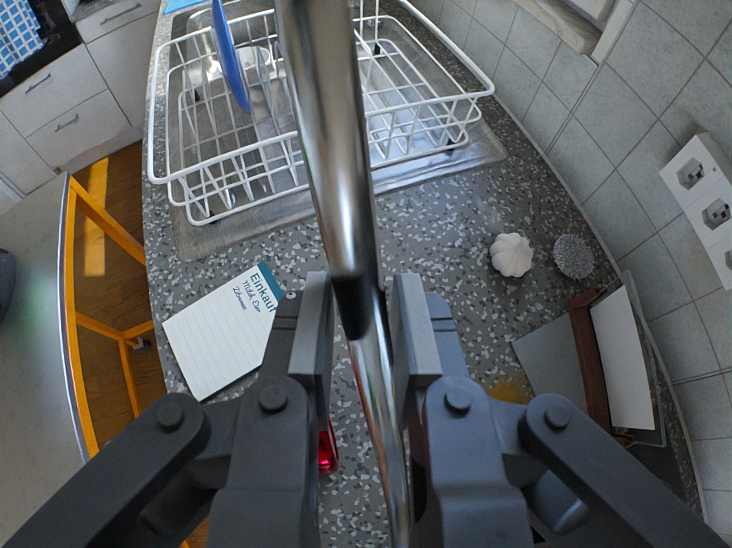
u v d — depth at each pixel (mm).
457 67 577
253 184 451
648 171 321
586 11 321
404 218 436
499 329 385
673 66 228
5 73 713
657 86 260
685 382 329
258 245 411
